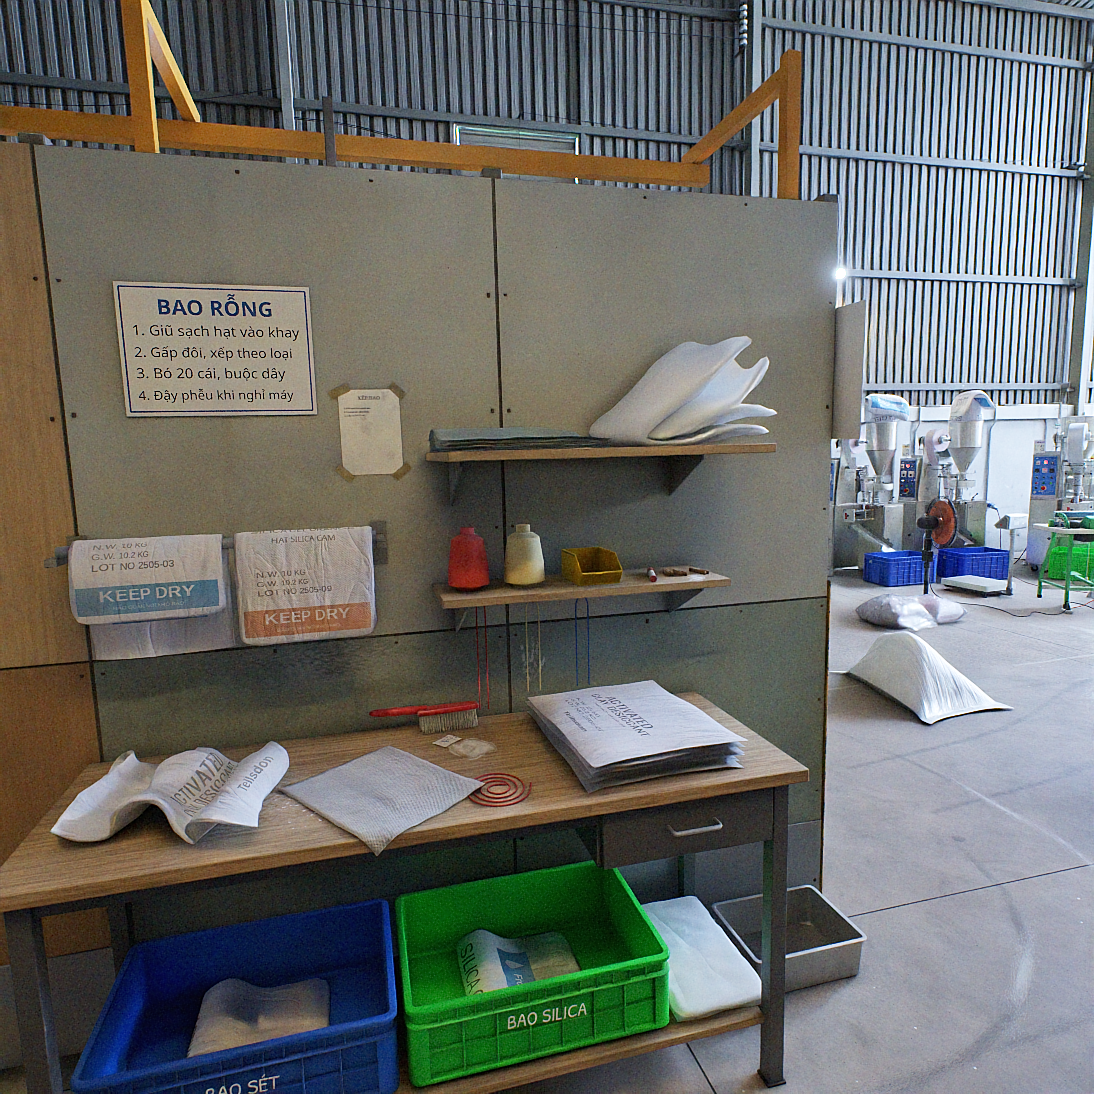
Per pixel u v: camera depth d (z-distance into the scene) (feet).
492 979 5.666
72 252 5.152
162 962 5.679
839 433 6.853
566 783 5.042
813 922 7.366
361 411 5.786
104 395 5.314
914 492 26.973
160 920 5.883
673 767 5.101
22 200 5.038
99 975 5.813
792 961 6.448
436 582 6.125
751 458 6.750
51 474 5.289
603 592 5.683
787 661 7.129
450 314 5.881
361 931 6.070
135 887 4.074
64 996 5.764
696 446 5.057
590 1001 5.252
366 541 5.344
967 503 26.418
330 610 5.291
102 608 4.878
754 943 7.107
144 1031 5.479
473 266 5.881
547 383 6.159
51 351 5.194
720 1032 5.454
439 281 5.826
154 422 5.421
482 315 5.948
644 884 7.022
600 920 6.619
